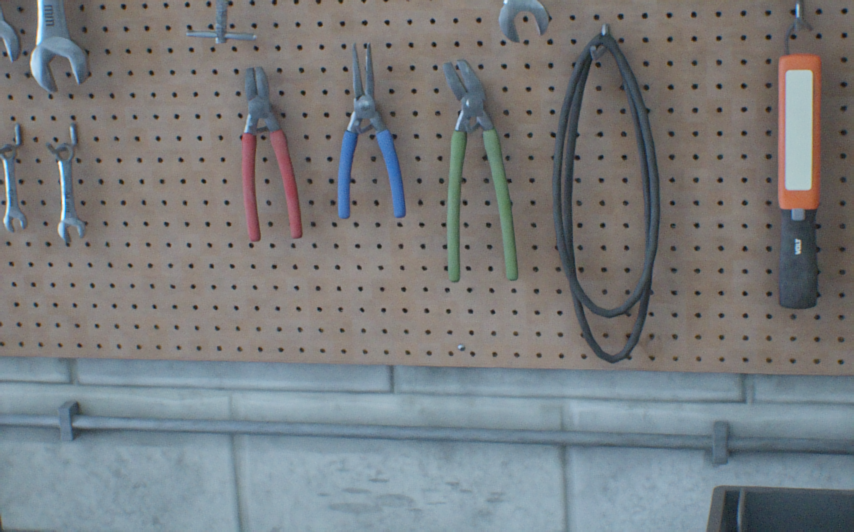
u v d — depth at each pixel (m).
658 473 1.930
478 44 1.824
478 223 1.874
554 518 1.975
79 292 2.009
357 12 1.839
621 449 1.933
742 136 1.781
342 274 1.927
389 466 2.005
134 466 2.084
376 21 1.837
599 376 1.914
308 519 2.049
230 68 1.890
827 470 1.884
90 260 1.994
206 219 1.946
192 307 1.981
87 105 1.941
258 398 2.022
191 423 2.026
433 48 1.831
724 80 1.770
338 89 1.868
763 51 1.753
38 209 1.992
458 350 1.920
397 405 1.981
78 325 2.028
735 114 1.777
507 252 1.840
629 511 1.951
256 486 2.052
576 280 1.826
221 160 1.925
